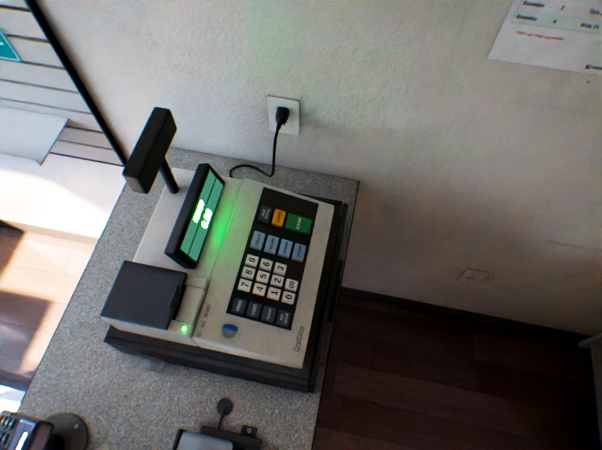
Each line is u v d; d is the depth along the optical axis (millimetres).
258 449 860
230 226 909
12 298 1956
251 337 824
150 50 930
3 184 1689
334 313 1003
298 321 859
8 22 916
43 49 966
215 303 835
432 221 1291
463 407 1763
